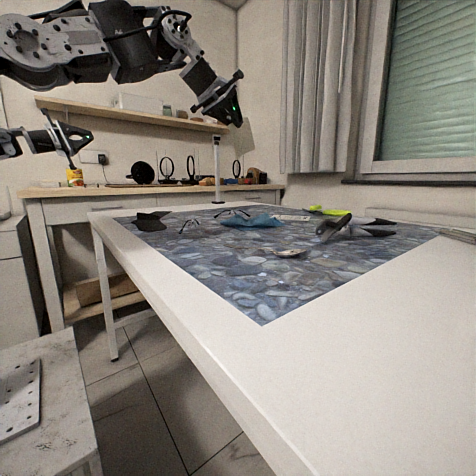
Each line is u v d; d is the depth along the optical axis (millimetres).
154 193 1359
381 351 210
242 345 217
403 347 215
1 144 549
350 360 200
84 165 1663
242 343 220
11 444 411
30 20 285
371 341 223
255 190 1787
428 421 150
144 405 978
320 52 1357
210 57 2093
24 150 1463
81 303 1384
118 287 1586
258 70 2057
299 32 1472
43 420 451
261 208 1197
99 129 1681
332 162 1424
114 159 1770
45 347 646
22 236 1275
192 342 238
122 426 896
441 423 148
